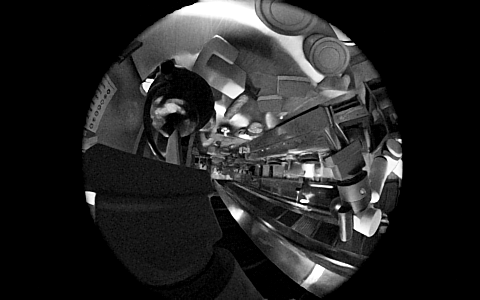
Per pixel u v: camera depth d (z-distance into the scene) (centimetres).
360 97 38.1
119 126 10.7
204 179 7.4
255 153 249.5
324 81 13.4
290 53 10.5
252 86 24.8
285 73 17.2
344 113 66.7
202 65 10.6
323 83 14.1
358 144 8.7
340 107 73.3
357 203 7.2
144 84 10.2
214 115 30.5
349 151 10.4
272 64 15.3
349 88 10.4
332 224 91.3
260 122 49.3
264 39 8.5
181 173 5.5
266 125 51.9
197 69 11.3
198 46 9.6
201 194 6.3
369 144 61.6
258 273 92.2
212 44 7.0
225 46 8.4
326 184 147.6
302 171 198.8
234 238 224.4
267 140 203.6
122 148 14.0
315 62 7.8
